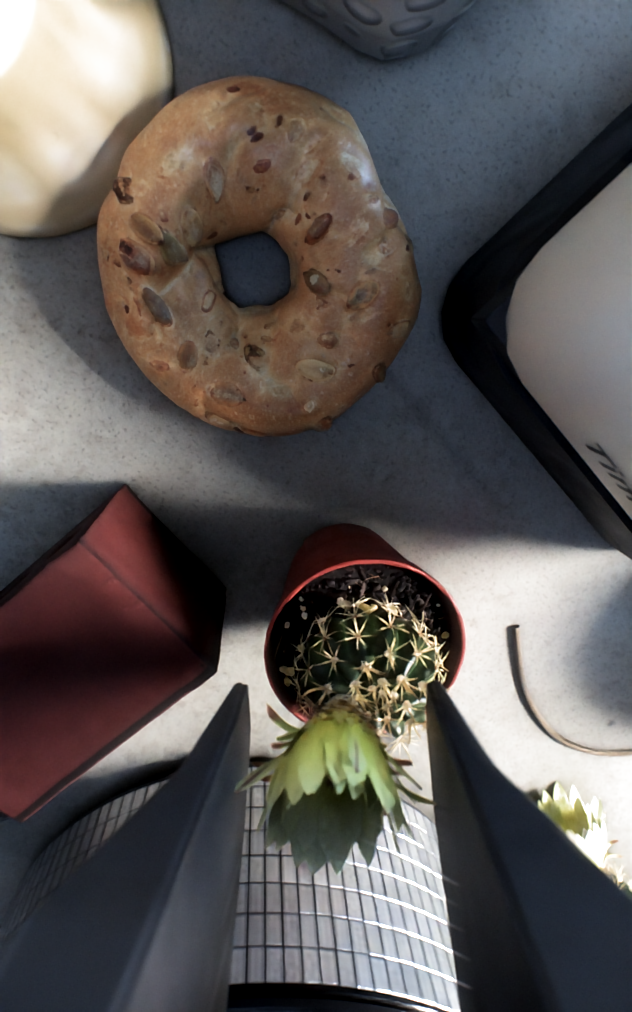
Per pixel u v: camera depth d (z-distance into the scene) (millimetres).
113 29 141
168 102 159
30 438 187
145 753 229
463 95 166
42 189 153
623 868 269
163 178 142
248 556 206
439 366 190
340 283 154
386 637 142
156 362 160
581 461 155
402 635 147
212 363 161
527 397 148
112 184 144
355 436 195
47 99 130
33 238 170
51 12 118
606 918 71
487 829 86
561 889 75
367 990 155
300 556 187
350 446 196
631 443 110
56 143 143
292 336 160
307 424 168
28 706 159
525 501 207
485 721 236
